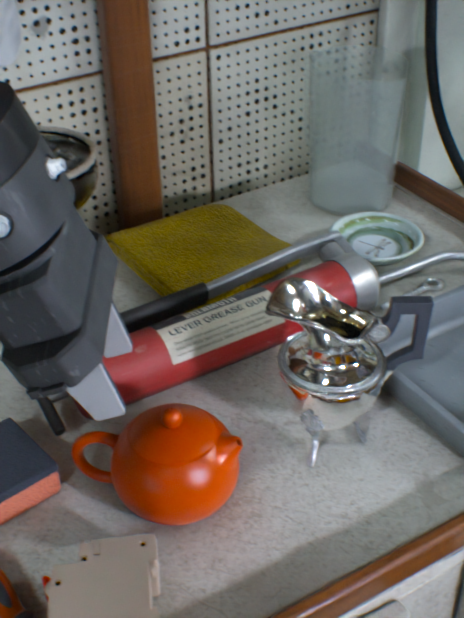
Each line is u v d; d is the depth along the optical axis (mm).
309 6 1025
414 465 684
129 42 898
